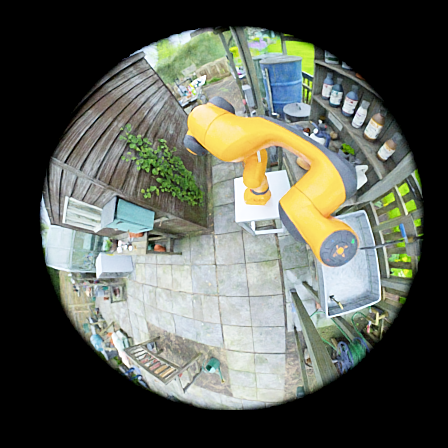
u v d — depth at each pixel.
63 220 0.870
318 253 0.161
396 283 0.329
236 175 2.079
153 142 1.068
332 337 0.892
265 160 0.563
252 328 1.319
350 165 0.142
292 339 1.086
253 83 0.654
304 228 0.187
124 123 0.693
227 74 4.181
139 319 2.003
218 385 1.064
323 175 0.168
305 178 0.198
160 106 1.138
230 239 1.798
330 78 0.416
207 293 1.678
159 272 2.112
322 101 0.598
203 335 1.481
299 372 0.840
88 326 1.891
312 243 0.175
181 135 1.610
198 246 1.954
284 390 0.755
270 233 1.621
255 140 0.206
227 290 1.595
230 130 0.201
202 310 1.621
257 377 0.988
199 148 0.340
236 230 1.804
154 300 1.982
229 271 1.668
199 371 1.151
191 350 1.445
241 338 1.306
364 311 0.835
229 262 1.706
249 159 0.558
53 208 0.572
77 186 0.489
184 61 4.079
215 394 0.978
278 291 1.370
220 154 0.240
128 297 2.310
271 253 1.543
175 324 1.688
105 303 2.777
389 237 0.700
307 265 1.335
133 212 0.881
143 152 0.905
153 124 1.054
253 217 0.872
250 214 0.886
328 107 0.566
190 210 1.617
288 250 1.474
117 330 2.082
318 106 0.748
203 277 1.774
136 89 0.733
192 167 1.822
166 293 1.927
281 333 1.168
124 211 0.797
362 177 0.461
